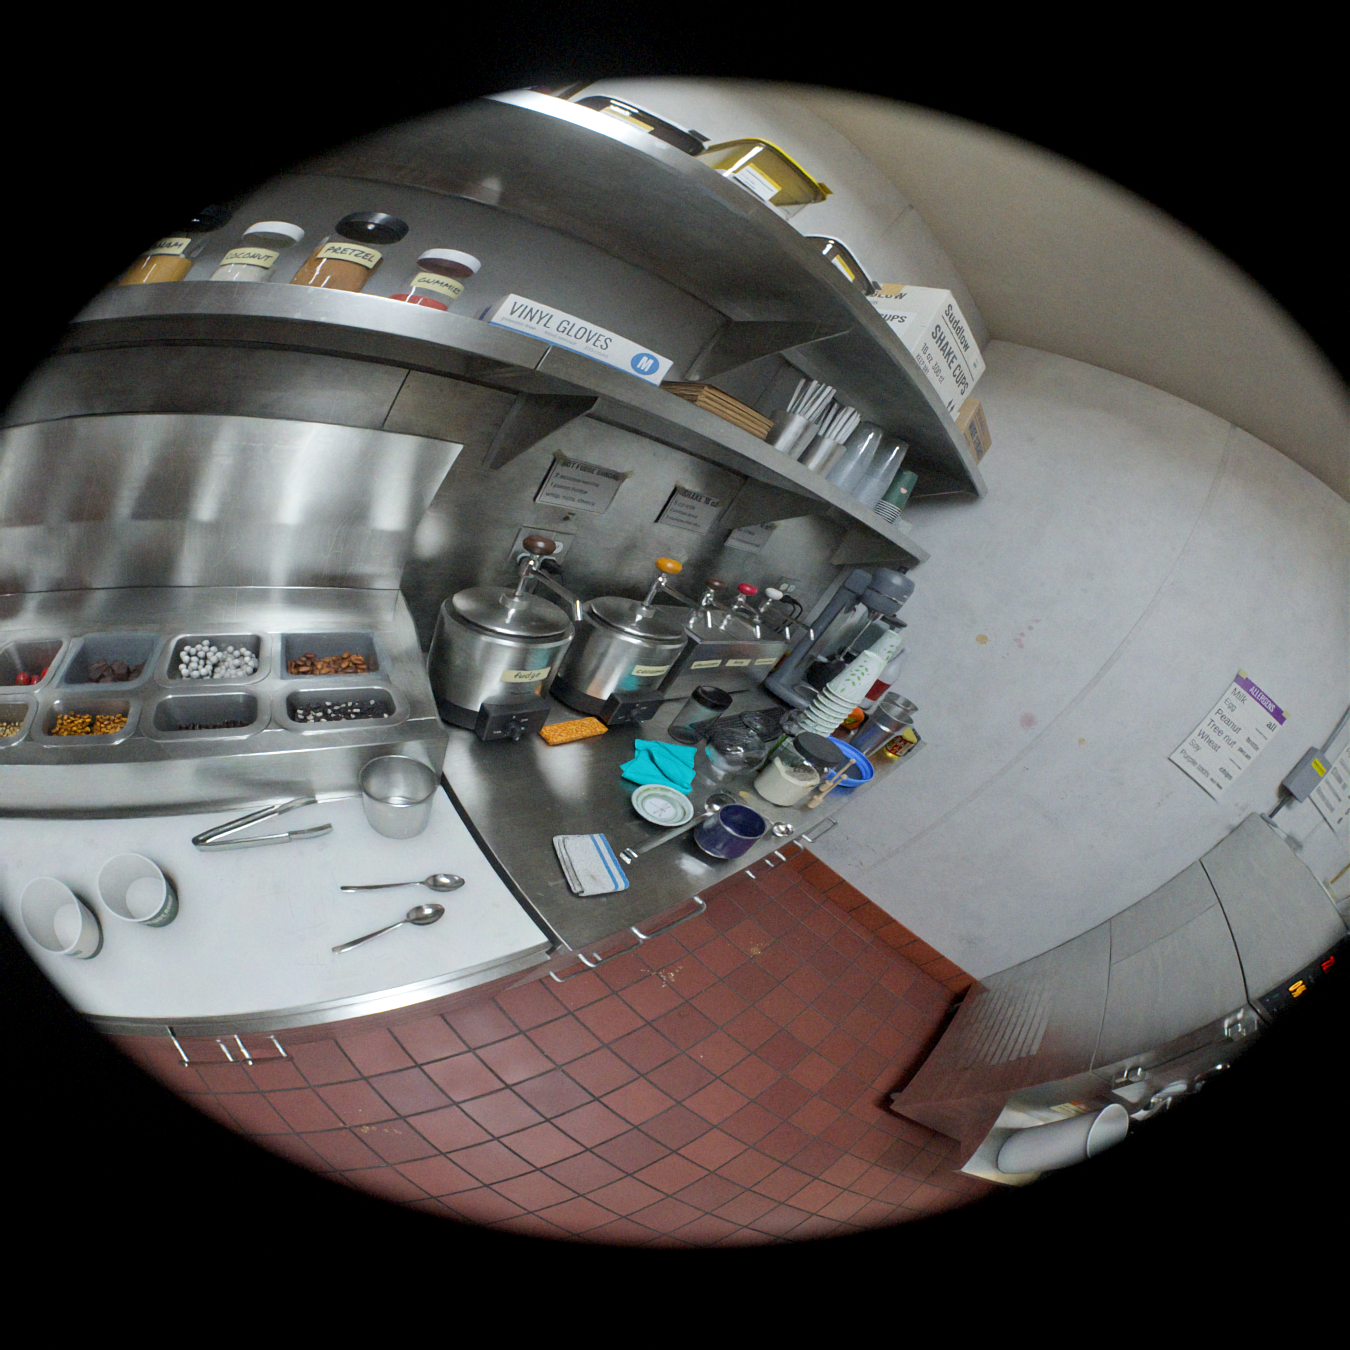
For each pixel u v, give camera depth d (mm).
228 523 362
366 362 358
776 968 1174
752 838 565
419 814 407
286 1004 161
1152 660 866
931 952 1258
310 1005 180
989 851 1196
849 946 1348
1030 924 1029
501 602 609
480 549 718
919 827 1381
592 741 754
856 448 1098
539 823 539
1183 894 582
